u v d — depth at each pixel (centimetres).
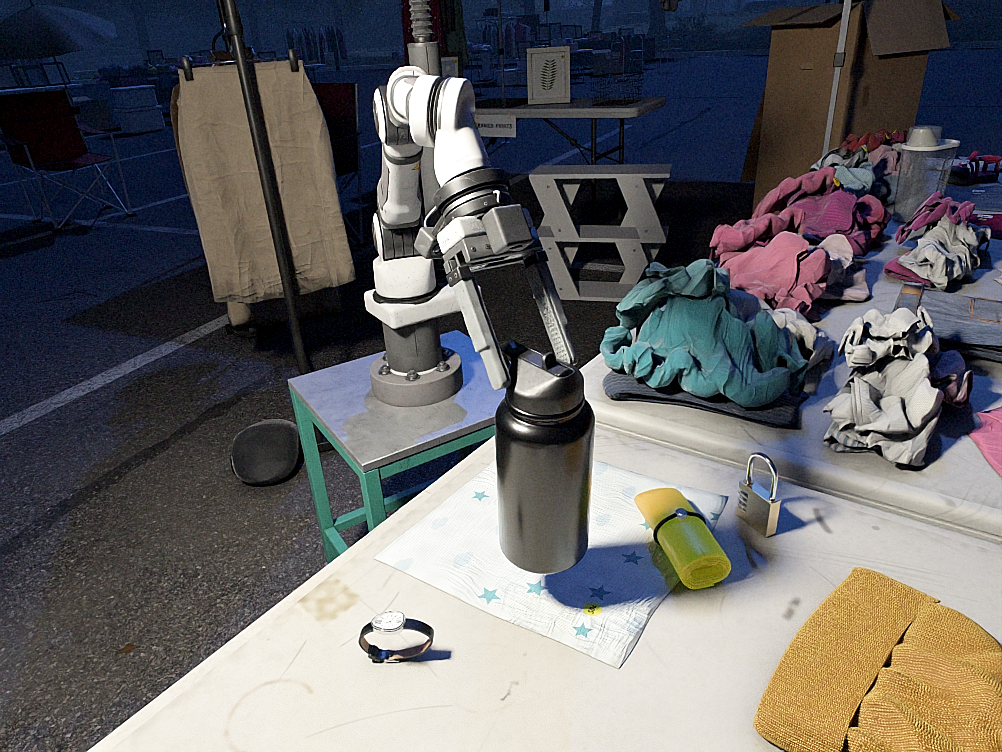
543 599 71.8
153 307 347.0
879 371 95.7
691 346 106.7
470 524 83.5
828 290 140.8
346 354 281.5
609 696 61.1
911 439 90.4
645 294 110.4
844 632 61.6
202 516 189.2
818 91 361.5
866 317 100.3
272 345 294.3
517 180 586.8
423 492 90.1
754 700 60.0
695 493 86.3
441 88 60.1
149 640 150.3
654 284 109.2
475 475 92.8
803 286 129.5
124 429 235.7
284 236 192.9
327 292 250.8
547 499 61.6
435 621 70.1
